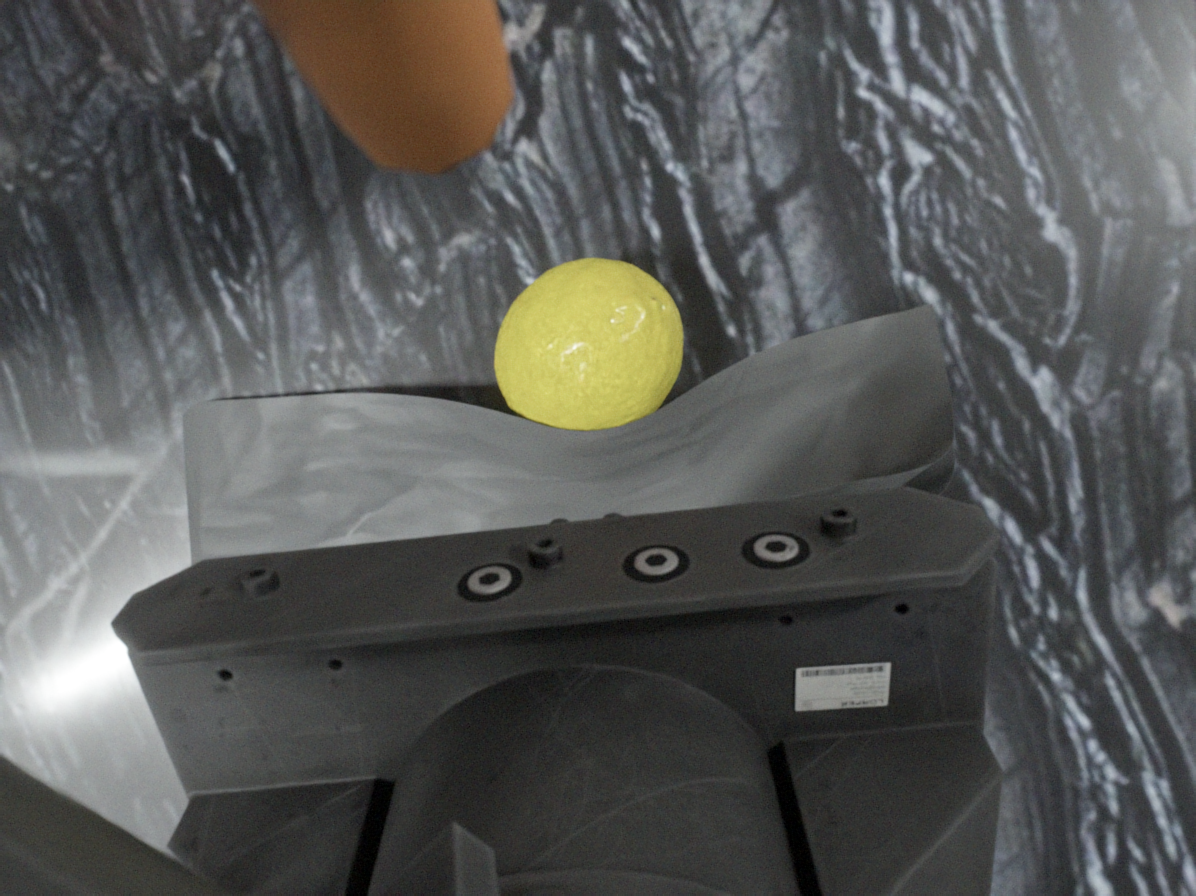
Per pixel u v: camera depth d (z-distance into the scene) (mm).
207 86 351
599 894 88
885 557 110
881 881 107
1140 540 332
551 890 86
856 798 118
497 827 100
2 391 360
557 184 343
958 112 332
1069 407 332
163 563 357
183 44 351
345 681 123
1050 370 333
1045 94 330
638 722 114
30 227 357
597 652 121
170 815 360
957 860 116
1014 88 331
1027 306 332
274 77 349
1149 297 330
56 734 362
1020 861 338
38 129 356
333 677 123
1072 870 337
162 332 355
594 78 341
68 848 51
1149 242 329
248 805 129
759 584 108
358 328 350
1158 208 328
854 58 334
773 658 122
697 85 338
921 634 120
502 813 102
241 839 123
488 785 107
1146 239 329
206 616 115
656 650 121
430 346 348
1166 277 329
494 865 79
